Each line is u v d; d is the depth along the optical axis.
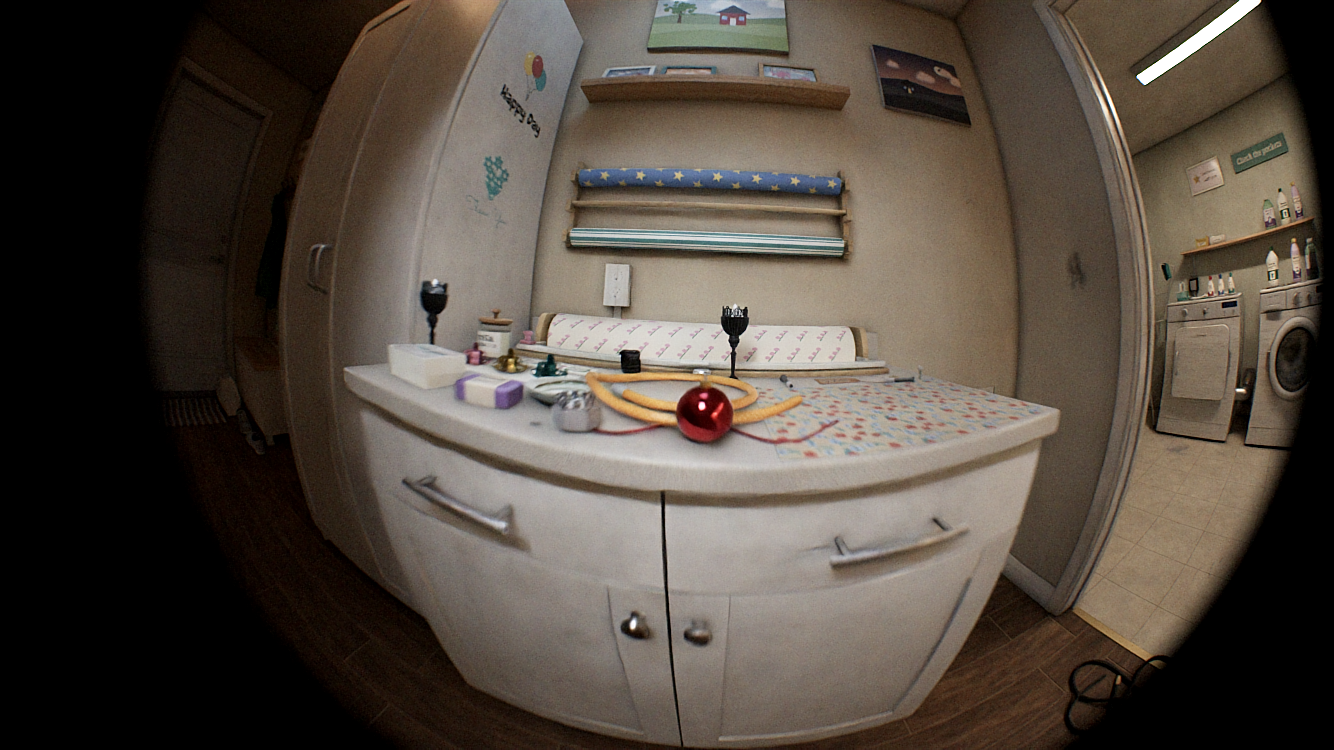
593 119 0.992
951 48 1.101
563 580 0.243
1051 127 0.728
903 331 0.906
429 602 0.201
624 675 0.214
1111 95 1.086
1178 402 0.658
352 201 0.455
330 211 0.441
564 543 0.254
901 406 0.404
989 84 1.013
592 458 0.251
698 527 0.264
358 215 0.450
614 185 0.911
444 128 0.478
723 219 0.947
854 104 1.022
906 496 0.271
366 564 0.278
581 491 0.267
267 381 0.478
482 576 0.238
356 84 0.514
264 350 0.585
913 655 0.220
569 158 0.969
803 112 1.010
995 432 0.259
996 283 0.936
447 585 0.224
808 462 0.259
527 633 0.221
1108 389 0.474
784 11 1.066
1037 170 0.825
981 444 0.256
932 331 0.907
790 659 0.230
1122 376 0.428
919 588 0.245
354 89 0.511
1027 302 0.881
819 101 0.977
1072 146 0.649
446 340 0.517
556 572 0.245
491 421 0.268
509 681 0.178
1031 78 0.772
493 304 0.694
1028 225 0.889
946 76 1.046
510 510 0.254
